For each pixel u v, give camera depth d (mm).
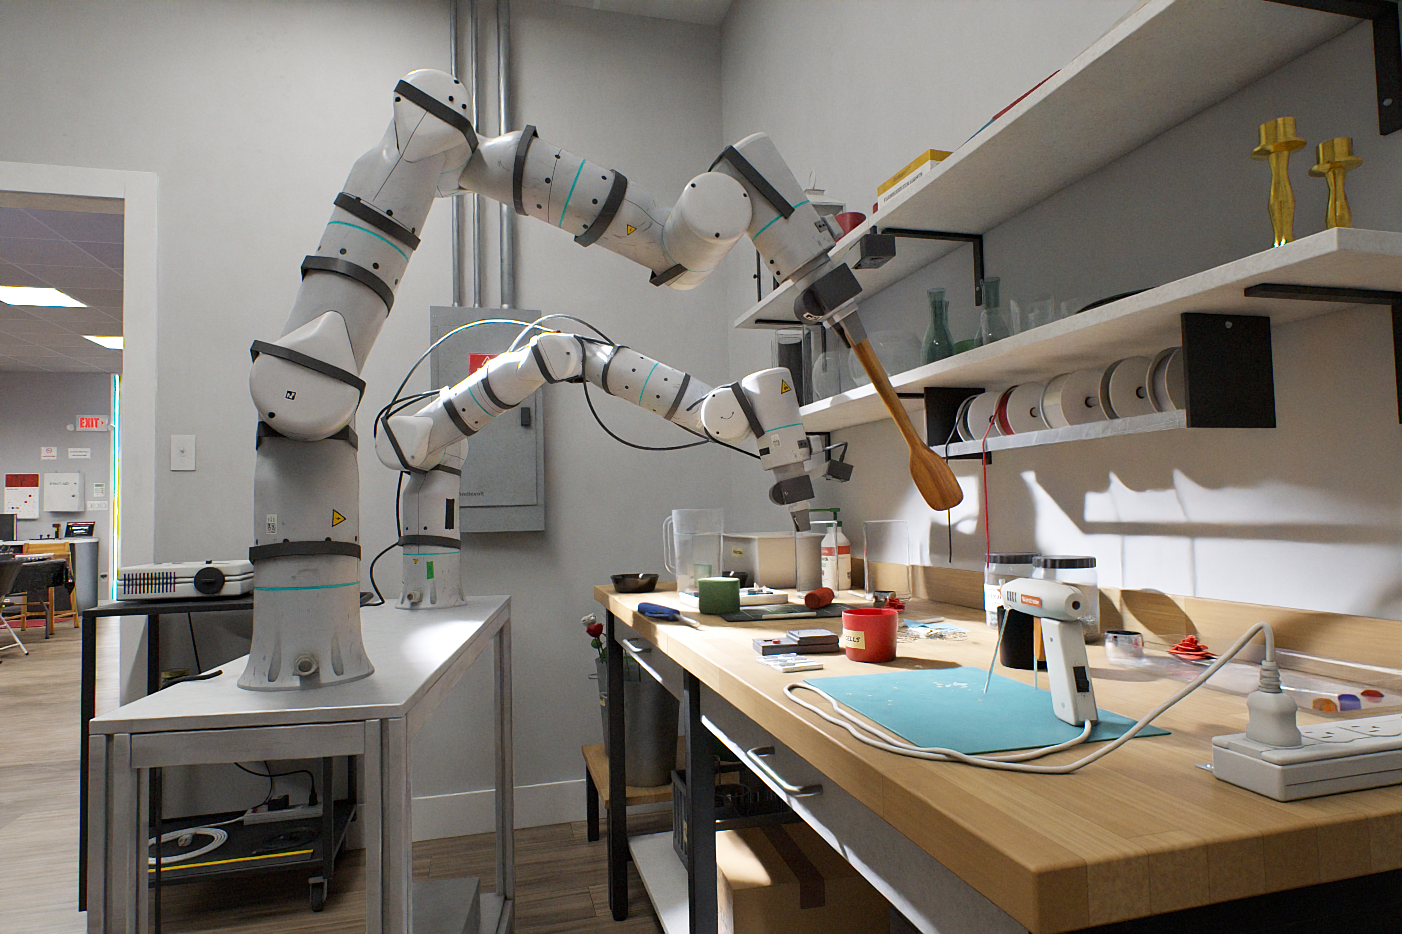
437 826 2658
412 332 2733
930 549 1674
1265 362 880
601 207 1131
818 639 1085
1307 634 893
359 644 1037
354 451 1072
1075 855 450
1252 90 966
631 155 2967
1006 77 1416
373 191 990
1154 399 943
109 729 838
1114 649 1003
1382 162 828
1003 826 492
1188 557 1061
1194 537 1052
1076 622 720
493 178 1113
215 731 853
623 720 2123
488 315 2697
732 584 1506
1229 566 1003
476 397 1681
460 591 1819
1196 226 1044
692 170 3026
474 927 1733
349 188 997
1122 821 495
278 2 2677
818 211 1943
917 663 1001
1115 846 460
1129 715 737
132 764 841
